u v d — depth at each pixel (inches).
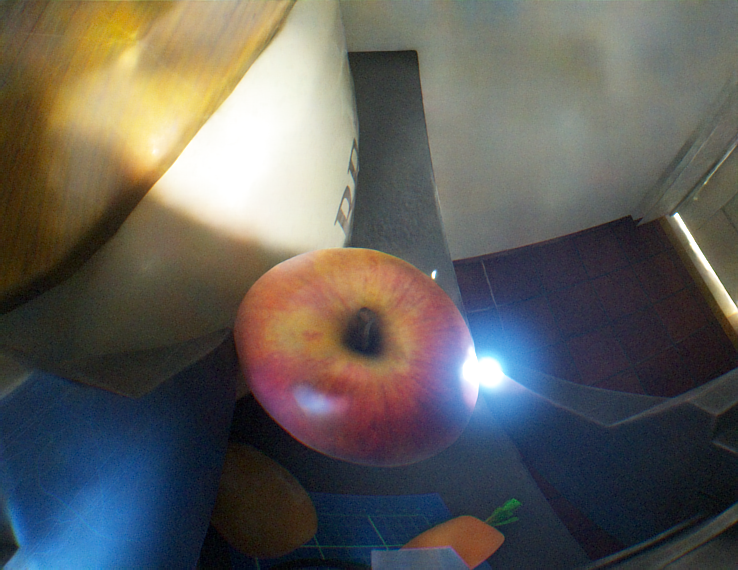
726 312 36.50
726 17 27.60
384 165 12.27
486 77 21.26
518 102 23.66
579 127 28.24
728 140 39.21
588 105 26.91
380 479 3.08
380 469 3.43
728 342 32.78
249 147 3.36
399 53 17.43
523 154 27.56
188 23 2.83
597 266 40.02
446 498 3.18
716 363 30.25
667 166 41.23
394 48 17.61
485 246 36.47
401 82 15.95
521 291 35.20
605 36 23.21
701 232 44.20
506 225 34.70
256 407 3.25
